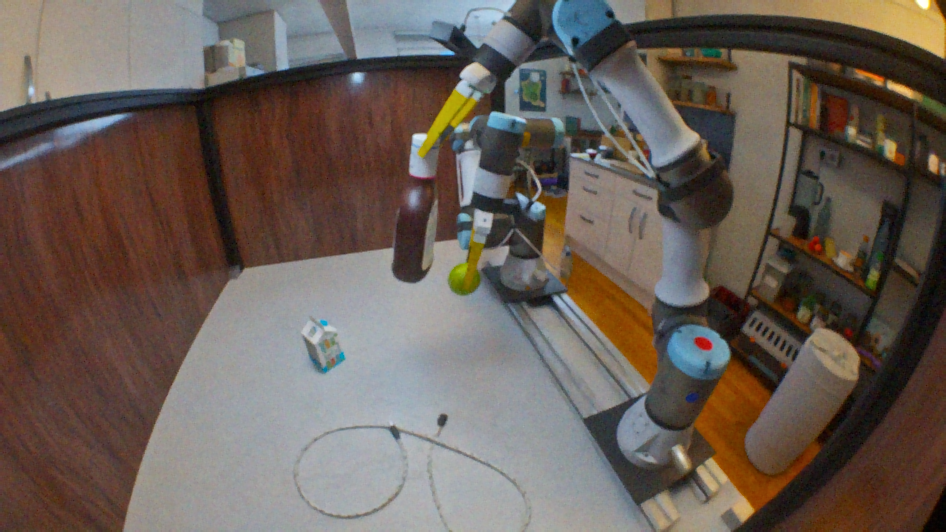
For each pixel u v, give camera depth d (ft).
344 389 2.055
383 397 2.004
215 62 5.364
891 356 0.318
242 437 1.613
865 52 0.274
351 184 3.572
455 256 3.766
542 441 1.662
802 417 2.365
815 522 0.282
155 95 1.768
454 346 2.442
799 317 3.699
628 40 0.848
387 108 3.319
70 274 1.010
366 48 13.229
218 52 5.255
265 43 8.216
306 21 9.965
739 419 3.937
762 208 5.108
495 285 2.903
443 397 2.004
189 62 4.437
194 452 1.428
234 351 2.323
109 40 2.018
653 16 5.817
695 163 0.890
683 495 1.169
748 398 4.260
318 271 3.536
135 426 1.305
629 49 0.851
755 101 4.637
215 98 2.756
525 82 15.857
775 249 4.889
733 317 5.318
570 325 2.507
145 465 1.216
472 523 1.250
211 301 2.865
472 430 1.768
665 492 1.220
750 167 5.229
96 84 2.017
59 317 0.873
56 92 1.345
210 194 3.055
